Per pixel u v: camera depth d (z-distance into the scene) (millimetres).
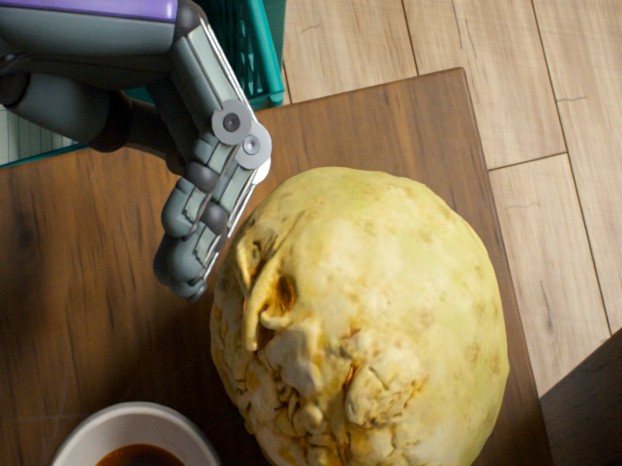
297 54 1551
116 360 648
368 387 533
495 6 1573
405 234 553
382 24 1563
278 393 556
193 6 497
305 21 1560
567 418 715
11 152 1446
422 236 554
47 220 660
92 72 533
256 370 561
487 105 1549
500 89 1553
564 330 1501
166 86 551
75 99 537
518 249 1517
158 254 545
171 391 646
